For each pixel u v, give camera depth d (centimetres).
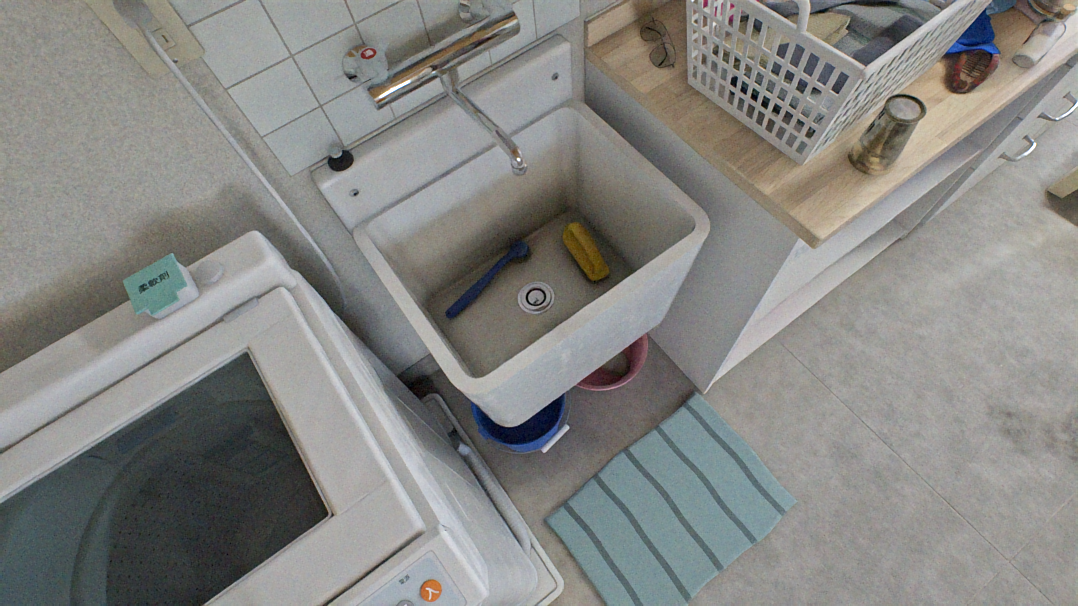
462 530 69.6
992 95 91.7
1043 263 169.1
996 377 154.7
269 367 70.2
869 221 132.4
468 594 58.8
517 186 114.7
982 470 144.2
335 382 68.7
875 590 133.9
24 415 66.8
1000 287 166.7
